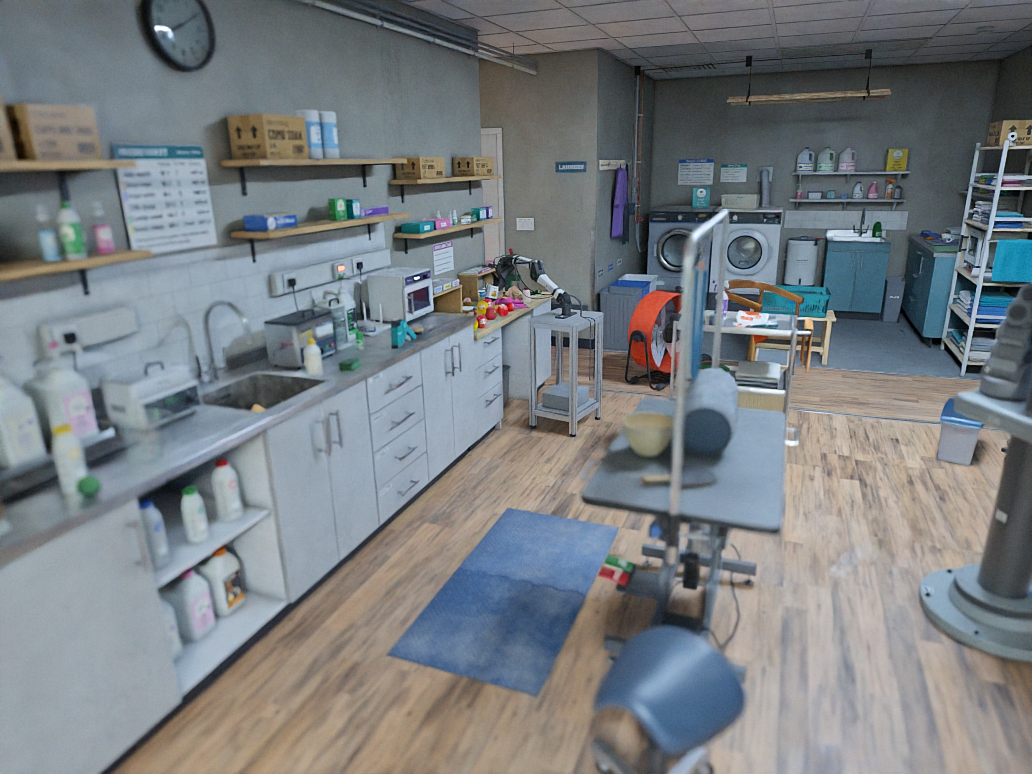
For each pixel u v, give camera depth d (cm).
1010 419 242.8
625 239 716.0
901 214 762.5
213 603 260.6
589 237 636.0
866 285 745.9
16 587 167.7
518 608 279.2
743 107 790.4
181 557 225.6
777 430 260.0
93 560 186.8
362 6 362.8
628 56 636.1
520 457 425.3
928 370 578.7
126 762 210.6
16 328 216.3
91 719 190.7
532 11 438.0
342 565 313.1
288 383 295.9
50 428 215.2
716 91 795.9
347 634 267.3
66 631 181.2
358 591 294.4
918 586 288.6
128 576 197.9
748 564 290.7
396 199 419.6
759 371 387.9
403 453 342.0
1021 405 250.4
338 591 294.6
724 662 170.3
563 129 615.2
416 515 357.5
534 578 299.2
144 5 245.4
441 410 376.8
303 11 326.1
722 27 504.8
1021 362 251.3
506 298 501.4
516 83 618.5
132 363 257.2
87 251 222.0
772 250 755.7
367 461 311.7
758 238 753.0
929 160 738.2
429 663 249.7
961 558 307.8
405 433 341.9
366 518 315.6
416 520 352.5
